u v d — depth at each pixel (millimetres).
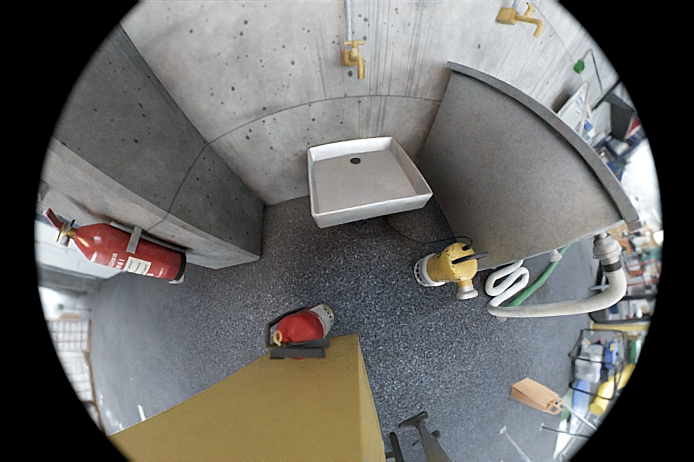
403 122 581
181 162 293
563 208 127
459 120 370
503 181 295
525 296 544
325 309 587
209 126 350
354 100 456
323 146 633
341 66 315
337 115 512
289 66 278
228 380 222
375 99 460
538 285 546
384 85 400
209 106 283
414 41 222
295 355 226
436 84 378
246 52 184
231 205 605
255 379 255
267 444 71
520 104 140
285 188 870
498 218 349
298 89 367
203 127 339
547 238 181
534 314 273
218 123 361
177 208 291
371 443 121
